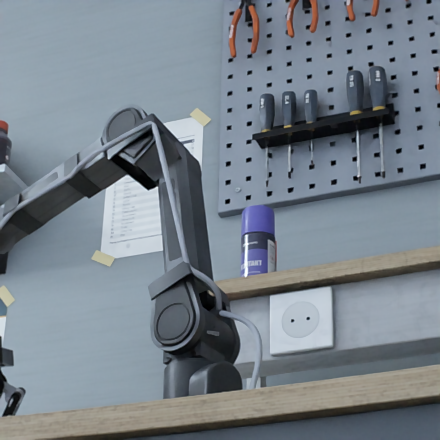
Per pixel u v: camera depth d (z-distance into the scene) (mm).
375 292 1429
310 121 1914
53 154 2169
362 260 1436
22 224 1405
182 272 1170
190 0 2231
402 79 1927
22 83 2297
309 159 1920
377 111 1857
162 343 1149
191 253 1213
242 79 2059
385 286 1427
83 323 1954
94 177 1362
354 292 1440
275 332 1444
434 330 1374
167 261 1220
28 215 1395
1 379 1413
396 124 1888
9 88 2305
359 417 896
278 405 912
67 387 1903
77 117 2192
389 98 1919
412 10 1991
